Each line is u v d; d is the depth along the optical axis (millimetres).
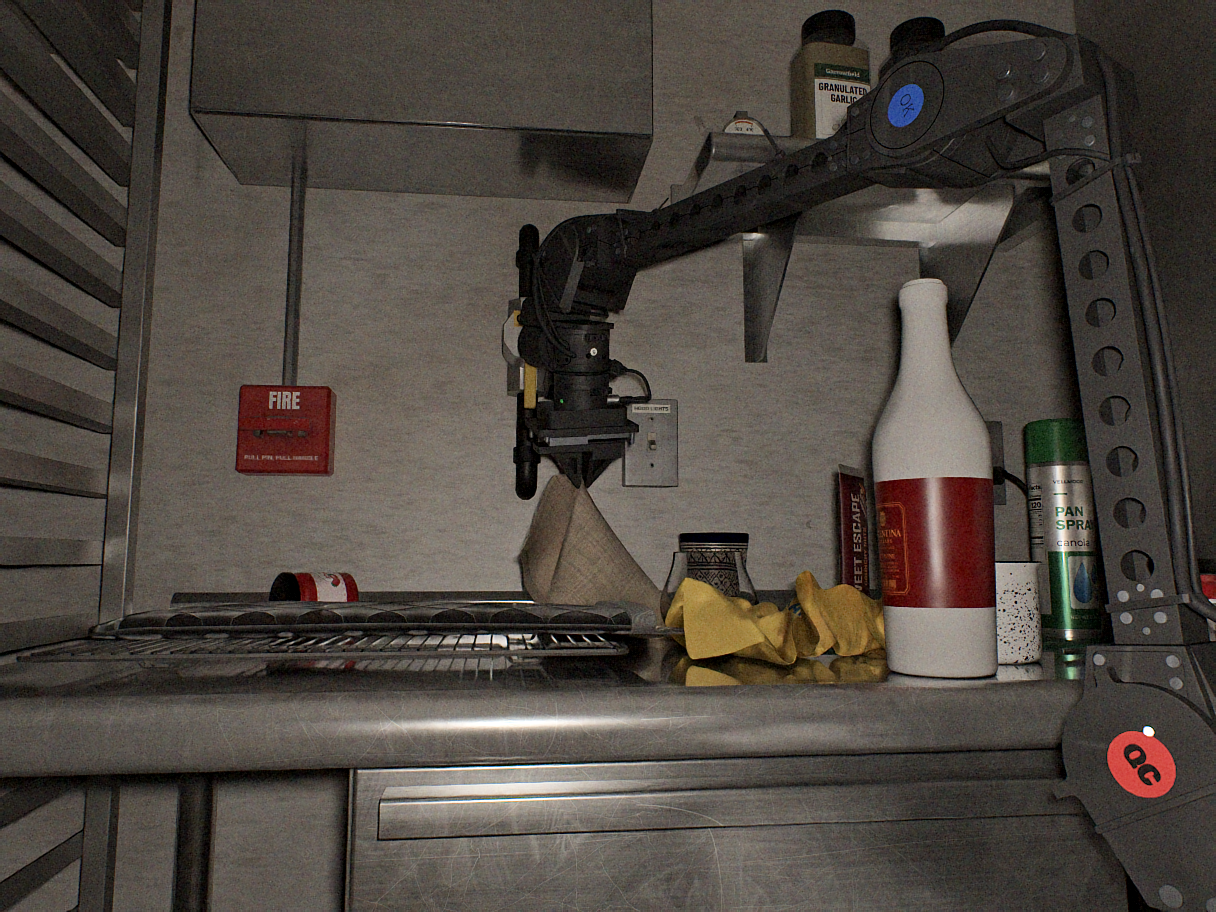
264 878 1062
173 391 1119
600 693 540
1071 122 493
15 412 1093
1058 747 572
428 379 1160
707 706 540
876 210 1196
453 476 1148
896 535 615
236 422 1123
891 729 549
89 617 938
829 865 569
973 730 556
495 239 1195
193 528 1101
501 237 1196
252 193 1162
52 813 1042
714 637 681
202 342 1131
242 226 1155
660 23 1264
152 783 1059
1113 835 424
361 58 998
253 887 1059
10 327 1104
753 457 1201
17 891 805
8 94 1140
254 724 505
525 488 1110
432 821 515
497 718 522
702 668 646
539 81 1021
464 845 544
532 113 1015
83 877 926
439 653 611
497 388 1170
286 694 524
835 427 1221
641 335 1203
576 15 1037
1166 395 430
